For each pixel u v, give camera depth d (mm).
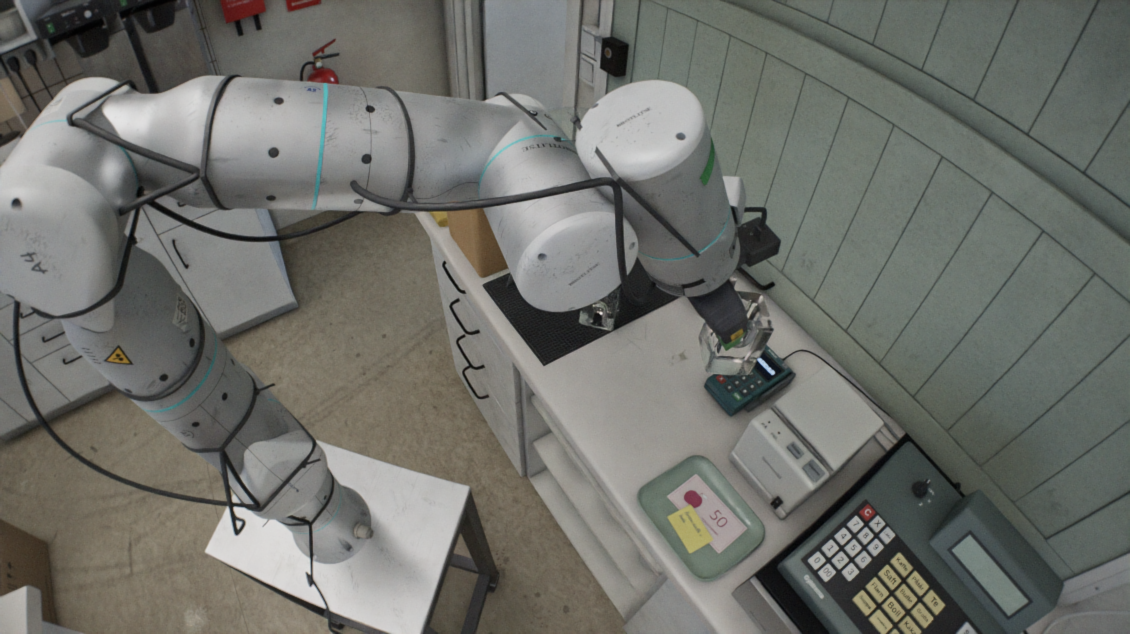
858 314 913
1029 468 660
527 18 2196
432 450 1806
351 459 952
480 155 427
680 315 1070
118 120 277
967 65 568
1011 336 640
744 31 865
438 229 1216
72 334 284
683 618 884
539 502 1702
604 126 366
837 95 766
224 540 808
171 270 1650
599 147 360
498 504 1689
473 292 1087
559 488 1619
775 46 823
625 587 1411
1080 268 512
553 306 419
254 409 471
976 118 588
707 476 829
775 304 1105
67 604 1215
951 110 617
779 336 1044
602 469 838
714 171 379
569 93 1540
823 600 570
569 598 1487
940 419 809
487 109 427
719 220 417
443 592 1473
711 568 723
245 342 2066
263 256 1877
